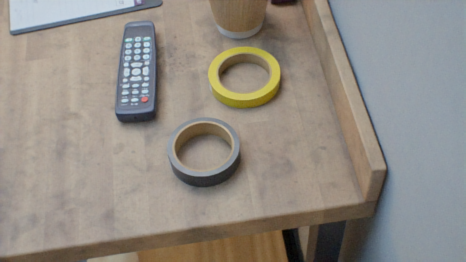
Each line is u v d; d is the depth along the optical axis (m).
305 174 0.748
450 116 0.488
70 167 0.768
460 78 0.460
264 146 0.776
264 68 0.856
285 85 0.837
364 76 0.720
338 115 0.789
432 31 0.500
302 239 1.450
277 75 0.825
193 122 0.772
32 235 0.711
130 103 0.800
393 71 0.612
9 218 0.726
